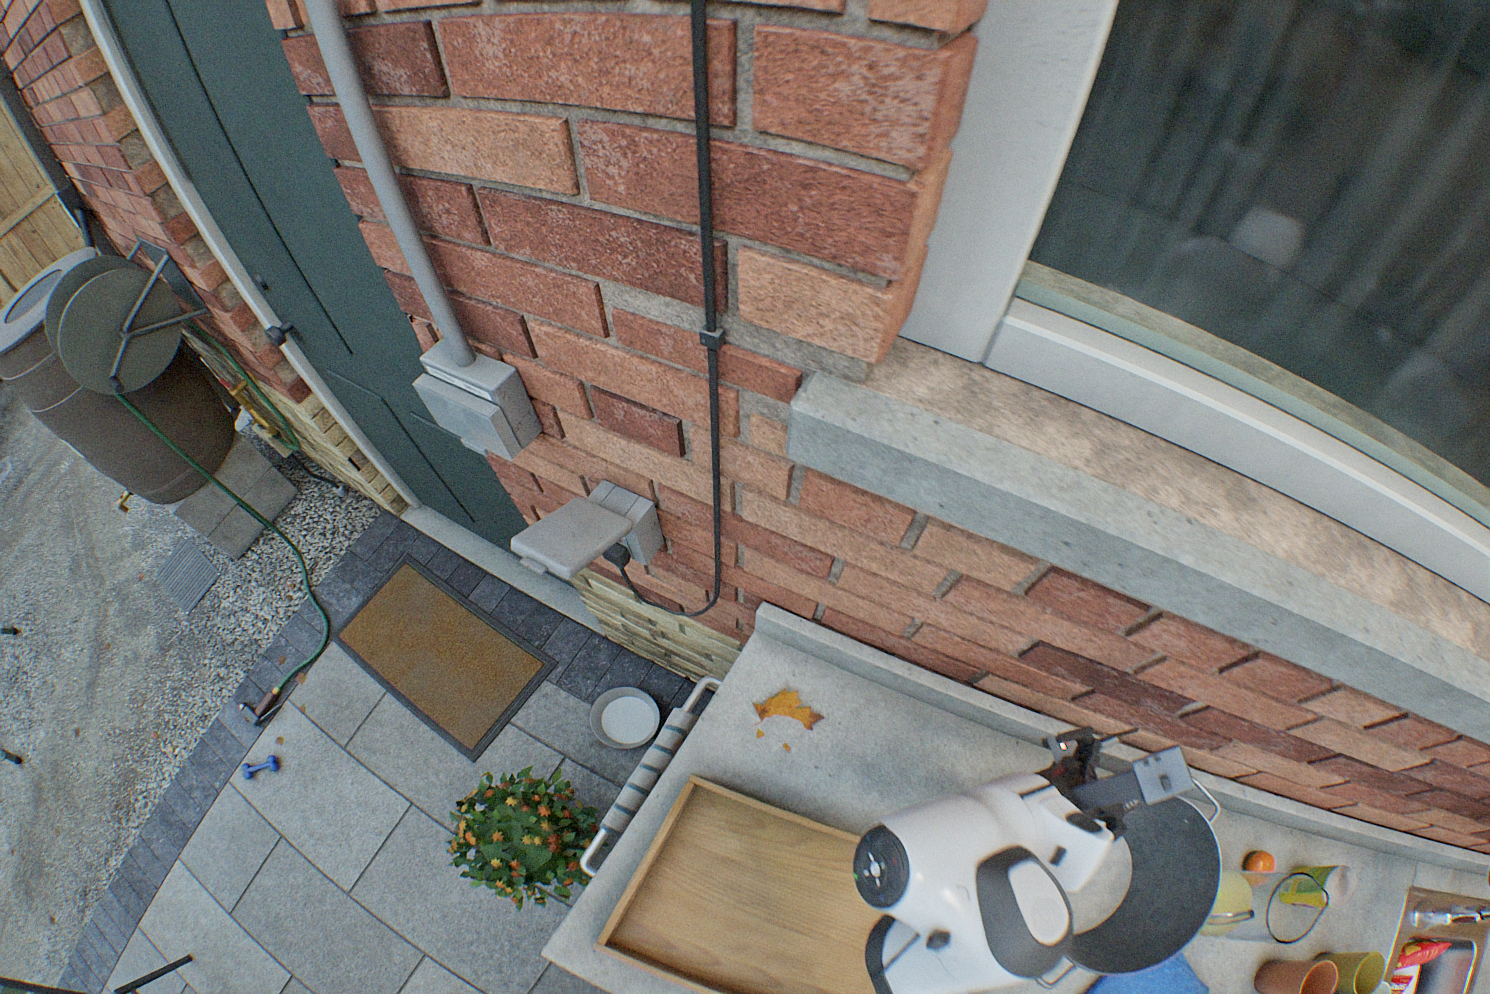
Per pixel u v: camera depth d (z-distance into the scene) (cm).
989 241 34.9
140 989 87.1
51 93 67.0
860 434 40.5
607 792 152.7
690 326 45.5
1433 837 51.1
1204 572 34.1
